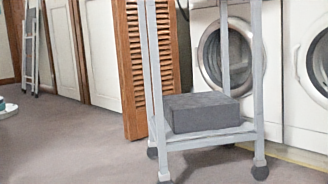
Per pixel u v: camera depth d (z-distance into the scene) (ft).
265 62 5.125
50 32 10.417
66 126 7.204
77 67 9.169
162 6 5.902
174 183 4.266
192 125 4.064
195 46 6.306
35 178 4.715
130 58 5.623
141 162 5.002
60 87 10.587
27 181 4.637
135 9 5.635
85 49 8.736
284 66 4.933
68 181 4.544
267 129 5.371
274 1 4.872
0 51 13.938
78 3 8.553
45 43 10.890
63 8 9.400
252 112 5.541
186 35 7.401
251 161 4.755
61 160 5.309
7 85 13.880
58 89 10.753
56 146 5.981
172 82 6.222
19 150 5.913
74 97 9.862
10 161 5.425
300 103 4.839
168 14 5.998
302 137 4.918
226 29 4.932
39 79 11.975
